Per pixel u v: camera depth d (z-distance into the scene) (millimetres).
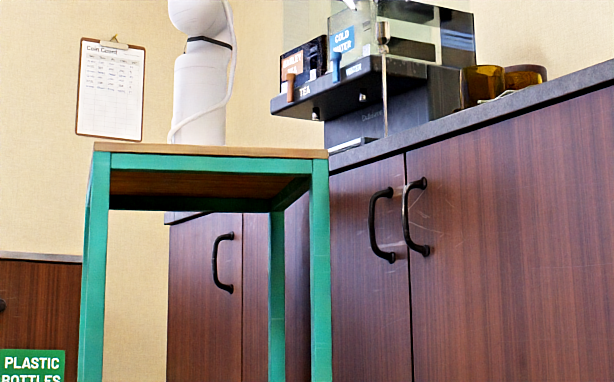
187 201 2084
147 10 3731
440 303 1754
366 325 1905
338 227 2027
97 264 1651
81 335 1953
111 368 3304
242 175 1913
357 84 2271
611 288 1470
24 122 3376
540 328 1564
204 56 1960
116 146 1717
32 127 3386
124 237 3451
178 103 1943
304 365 2041
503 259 1652
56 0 3553
